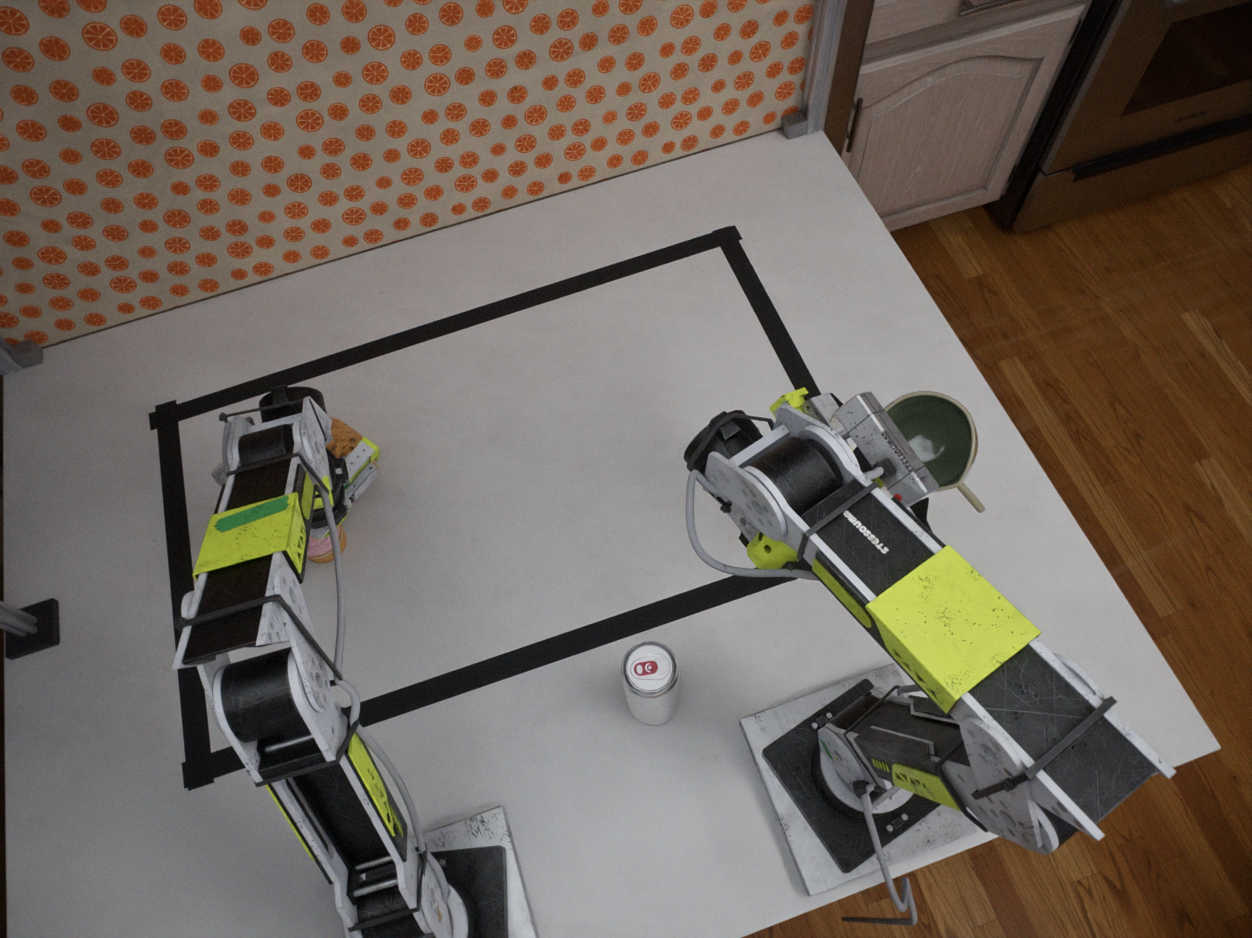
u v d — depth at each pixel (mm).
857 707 776
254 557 616
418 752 947
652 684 820
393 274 1257
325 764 611
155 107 991
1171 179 2326
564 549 1045
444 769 937
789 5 1154
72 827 933
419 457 1116
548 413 1134
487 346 1189
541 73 1120
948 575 528
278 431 754
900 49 1762
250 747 604
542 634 999
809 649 972
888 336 1156
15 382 1211
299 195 1158
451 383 1164
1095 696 481
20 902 901
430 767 939
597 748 938
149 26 914
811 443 606
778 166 1307
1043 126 2081
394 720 965
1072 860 1677
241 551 625
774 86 1266
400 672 989
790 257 1227
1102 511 2000
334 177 1152
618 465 1093
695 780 917
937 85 1853
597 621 1002
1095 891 1650
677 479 1079
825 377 1133
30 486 1132
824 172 1296
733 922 854
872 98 1826
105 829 930
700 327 1181
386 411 1151
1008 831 530
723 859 880
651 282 1221
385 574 1045
